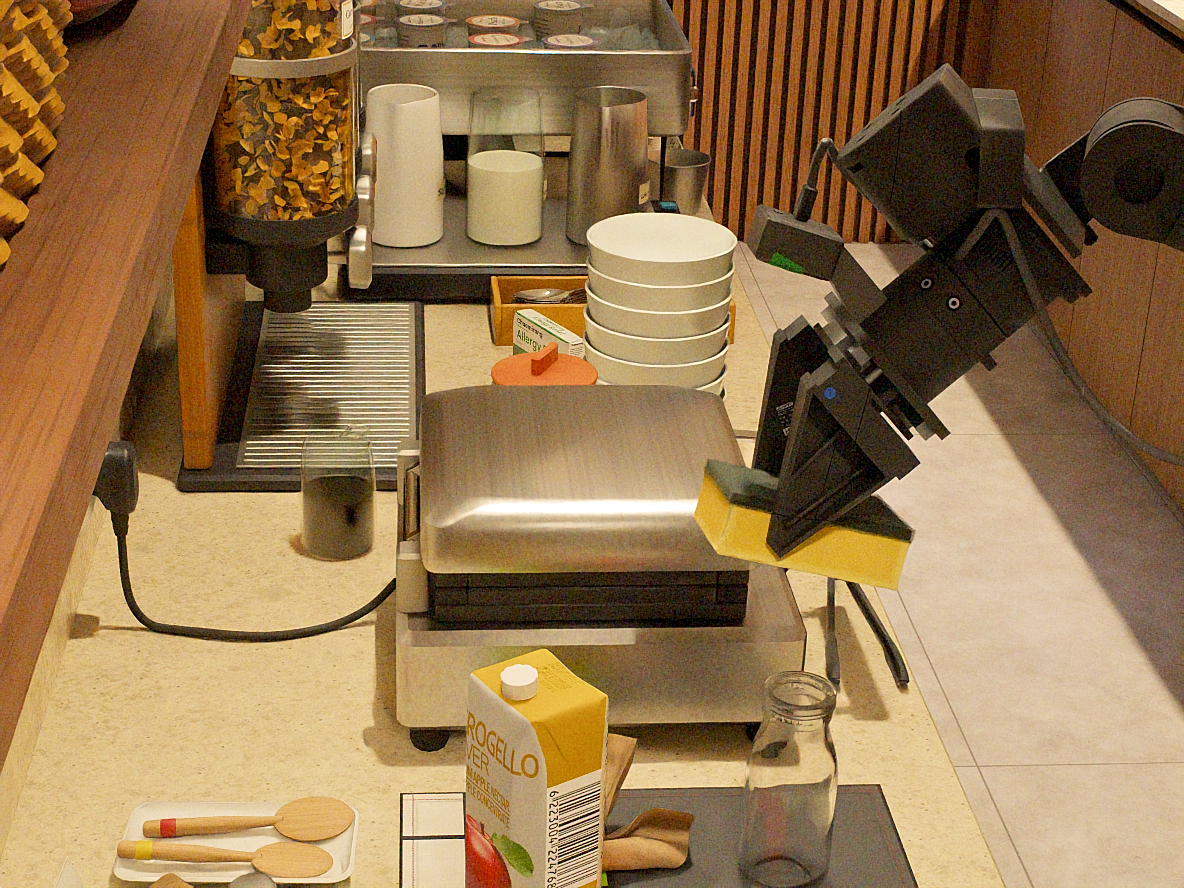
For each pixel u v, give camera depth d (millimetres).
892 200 1020
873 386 1051
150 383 1979
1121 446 4067
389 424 1860
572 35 2451
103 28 698
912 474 3913
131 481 1474
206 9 730
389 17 2646
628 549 1347
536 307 2085
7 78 435
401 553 1362
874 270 4996
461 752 1403
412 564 1362
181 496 1754
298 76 1624
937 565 3569
